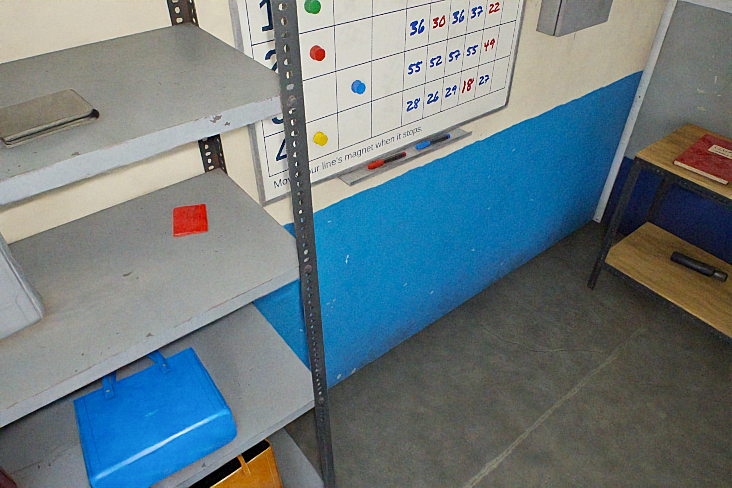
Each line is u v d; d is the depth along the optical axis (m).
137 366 1.336
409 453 1.915
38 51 0.903
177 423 1.079
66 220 1.092
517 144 2.068
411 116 1.579
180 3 1.001
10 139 0.640
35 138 0.658
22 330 0.855
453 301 2.425
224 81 0.799
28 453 1.148
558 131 2.223
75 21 0.915
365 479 1.839
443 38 1.494
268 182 1.366
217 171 1.235
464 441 1.952
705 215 2.482
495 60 1.692
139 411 1.110
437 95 1.604
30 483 1.096
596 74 2.178
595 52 2.082
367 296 1.955
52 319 0.875
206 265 0.981
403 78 1.477
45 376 0.786
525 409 2.057
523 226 2.482
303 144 0.836
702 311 2.189
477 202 2.103
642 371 2.194
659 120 2.478
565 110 2.169
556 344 2.308
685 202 2.536
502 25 1.625
